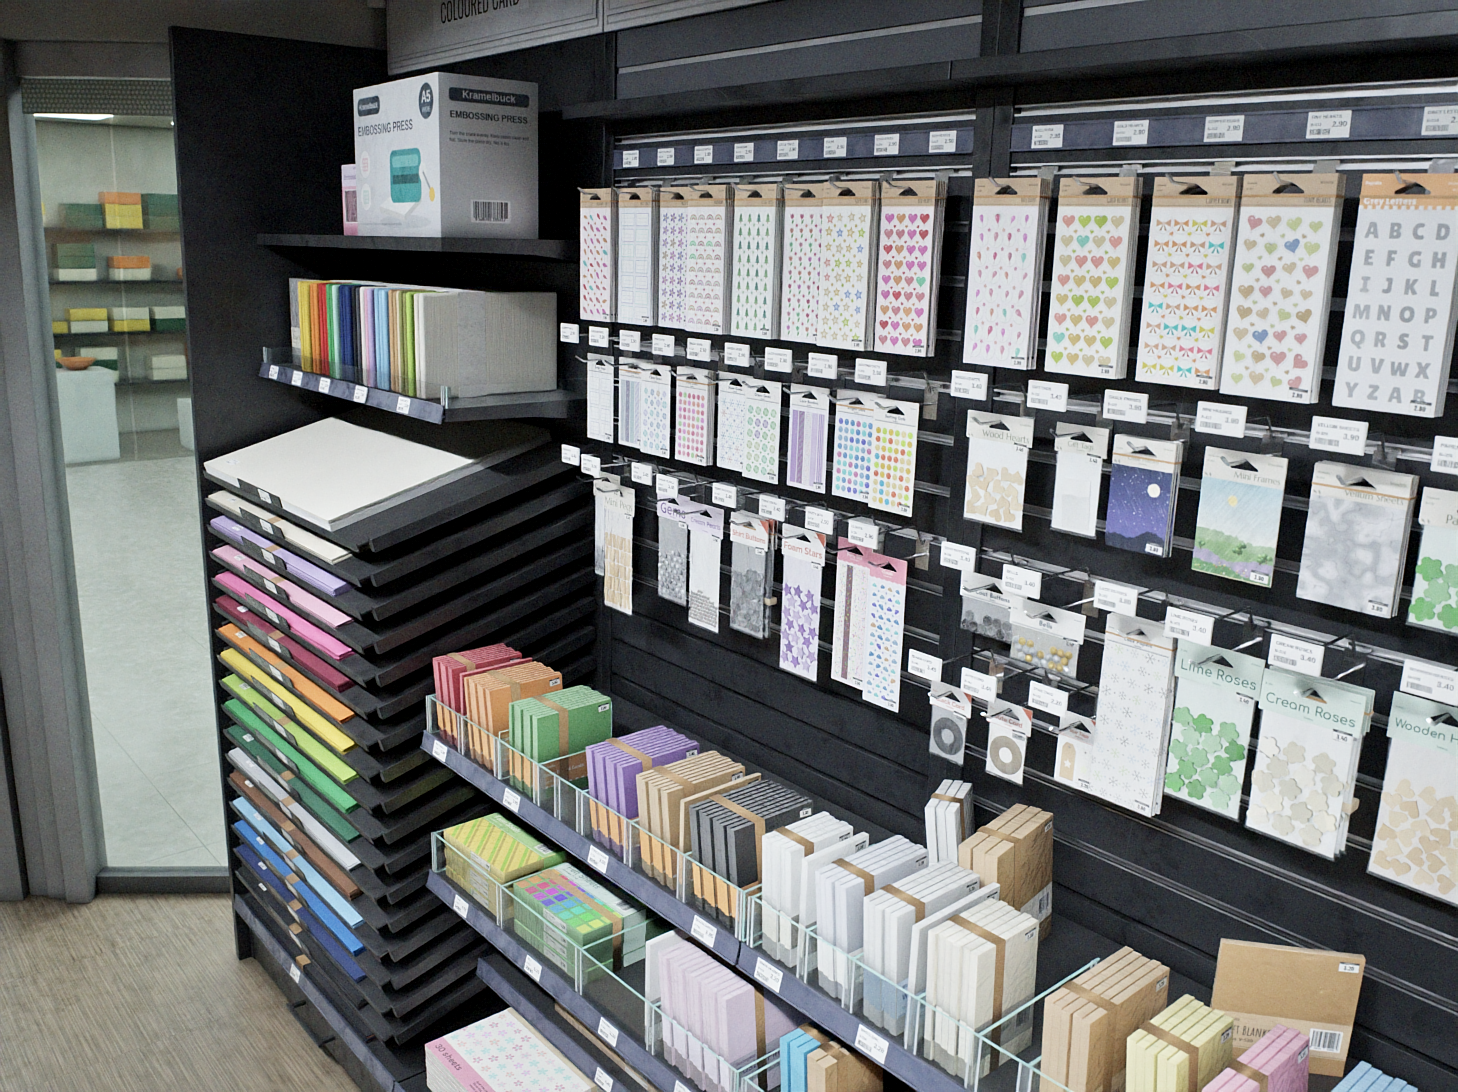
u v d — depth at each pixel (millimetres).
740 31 1951
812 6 1825
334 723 2331
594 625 2505
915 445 1688
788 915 1541
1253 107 1341
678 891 1731
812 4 1824
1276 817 1317
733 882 1620
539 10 2348
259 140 2712
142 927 3204
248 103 2679
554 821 1927
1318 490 1288
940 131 1671
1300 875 1419
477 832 2281
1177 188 1363
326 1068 2684
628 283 2153
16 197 2868
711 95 1877
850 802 1997
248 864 2892
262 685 2604
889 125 1744
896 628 1761
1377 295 1203
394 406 2292
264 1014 2864
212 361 2742
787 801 1693
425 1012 2417
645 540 2336
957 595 1759
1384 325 1202
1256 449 1394
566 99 2343
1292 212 1245
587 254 2216
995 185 1493
